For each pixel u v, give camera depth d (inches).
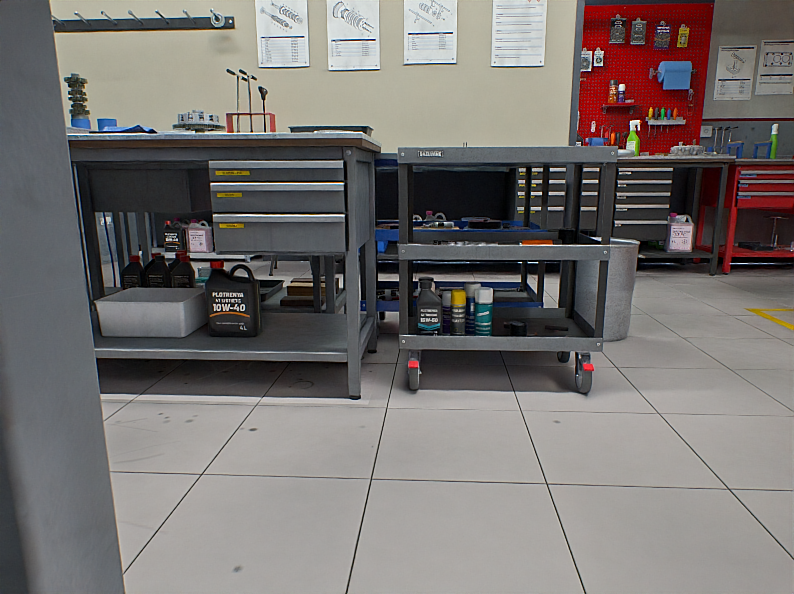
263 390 80.00
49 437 6.25
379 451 62.25
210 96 91.35
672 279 163.51
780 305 130.77
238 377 85.18
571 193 91.11
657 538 47.22
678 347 99.29
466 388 80.53
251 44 89.27
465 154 72.13
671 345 100.46
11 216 5.66
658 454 61.39
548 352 96.70
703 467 58.65
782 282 158.46
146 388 80.87
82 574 6.86
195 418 70.87
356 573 43.18
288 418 70.76
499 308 94.16
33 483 6.01
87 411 6.93
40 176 6.07
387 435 66.08
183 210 98.21
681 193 188.06
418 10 86.66
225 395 78.23
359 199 79.75
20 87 5.77
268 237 72.35
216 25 87.10
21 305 5.81
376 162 94.34
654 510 51.16
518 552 45.52
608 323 101.66
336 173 70.11
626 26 176.87
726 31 176.77
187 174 96.82
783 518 49.89
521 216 162.56
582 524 49.13
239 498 53.26
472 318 83.12
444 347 77.84
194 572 43.36
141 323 82.35
